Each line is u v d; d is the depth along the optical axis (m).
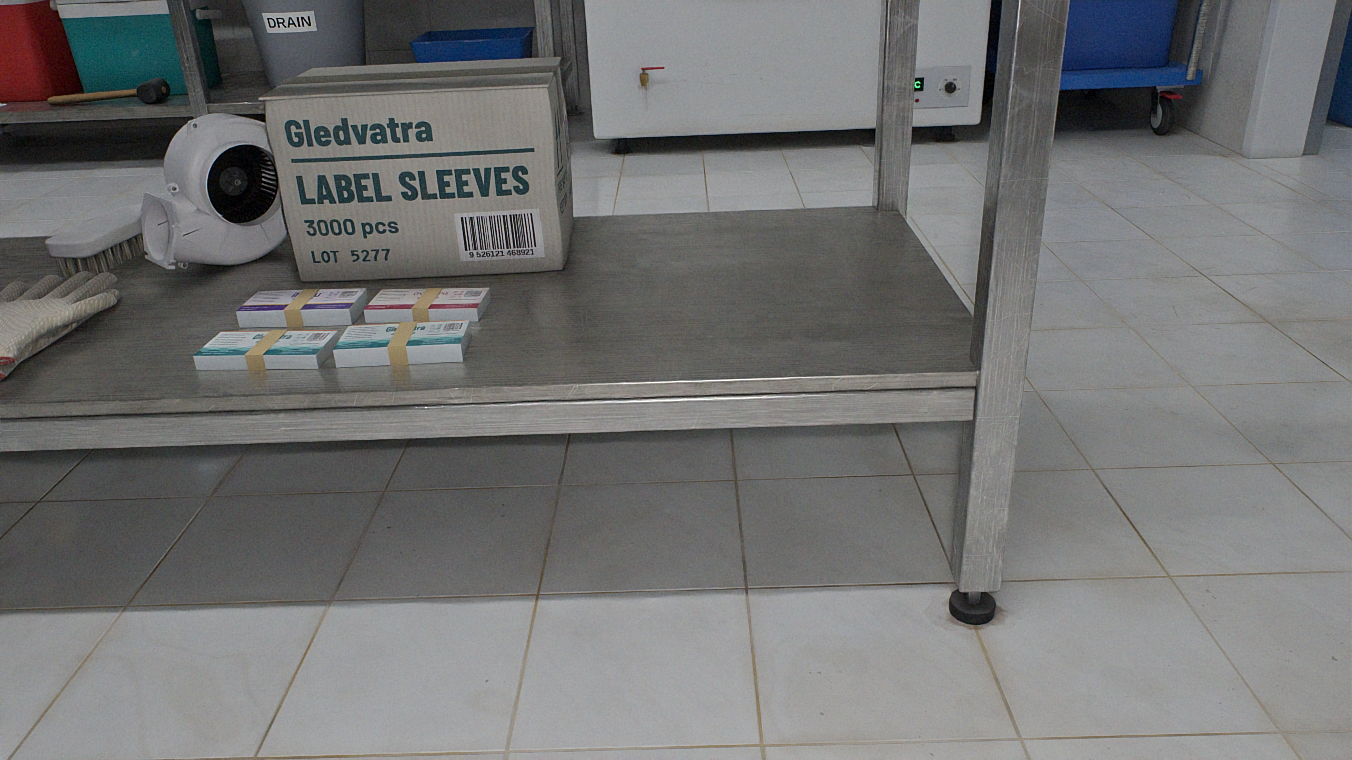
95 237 1.166
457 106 1.048
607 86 2.617
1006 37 0.751
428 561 1.082
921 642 0.937
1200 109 2.662
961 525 0.925
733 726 0.852
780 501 1.161
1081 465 1.206
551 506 1.170
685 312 1.003
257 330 1.004
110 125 3.363
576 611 0.997
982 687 0.882
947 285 1.041
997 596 0.992
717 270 1.110
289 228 1.100
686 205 2.268
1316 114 2.412
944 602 0.987
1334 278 1.716
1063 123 2.865
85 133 3.297
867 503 1.150
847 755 0.819
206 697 0.908
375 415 0.874
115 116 2.716
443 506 1.180
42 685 0.931
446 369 0.903
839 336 0.935
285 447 1.324
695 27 2.556
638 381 0.865
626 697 0.888
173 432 0.882
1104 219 2.057
